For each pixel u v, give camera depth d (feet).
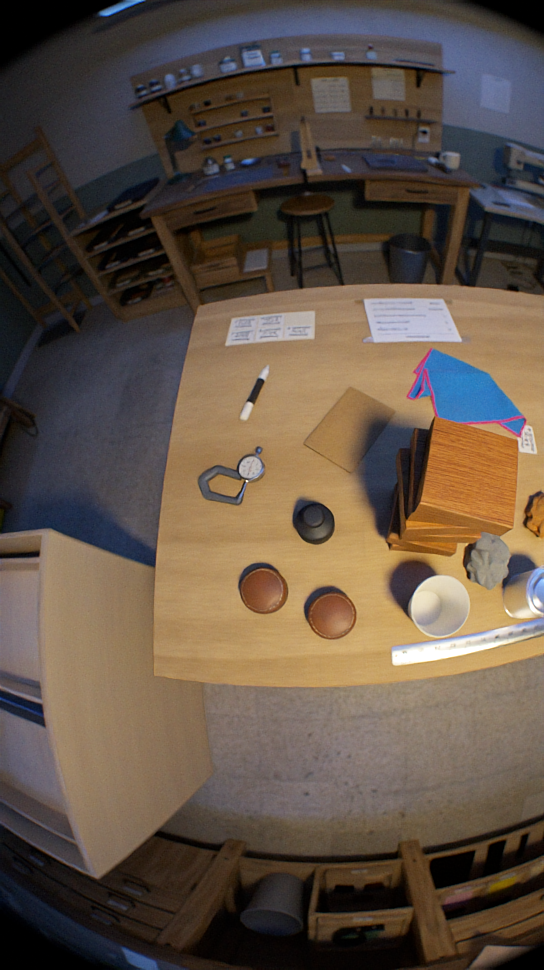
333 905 2.117
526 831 2.189
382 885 2.222
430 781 3.240
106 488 5.525
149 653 3.121
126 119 3.214
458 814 2.910
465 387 1.942
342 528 1.750
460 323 2.173
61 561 2.160
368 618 1.569
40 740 1.947
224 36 1.757
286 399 2.084
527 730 3.250
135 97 2.755
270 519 1.817
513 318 2.155
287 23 1.557
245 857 2.705
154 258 6.543
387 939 1.121
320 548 1.727
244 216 6.174
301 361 2.185
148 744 2.550
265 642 1.587
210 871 2.254
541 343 2.039
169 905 1.402
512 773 3.015
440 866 2.237
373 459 1.866
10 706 1.929
